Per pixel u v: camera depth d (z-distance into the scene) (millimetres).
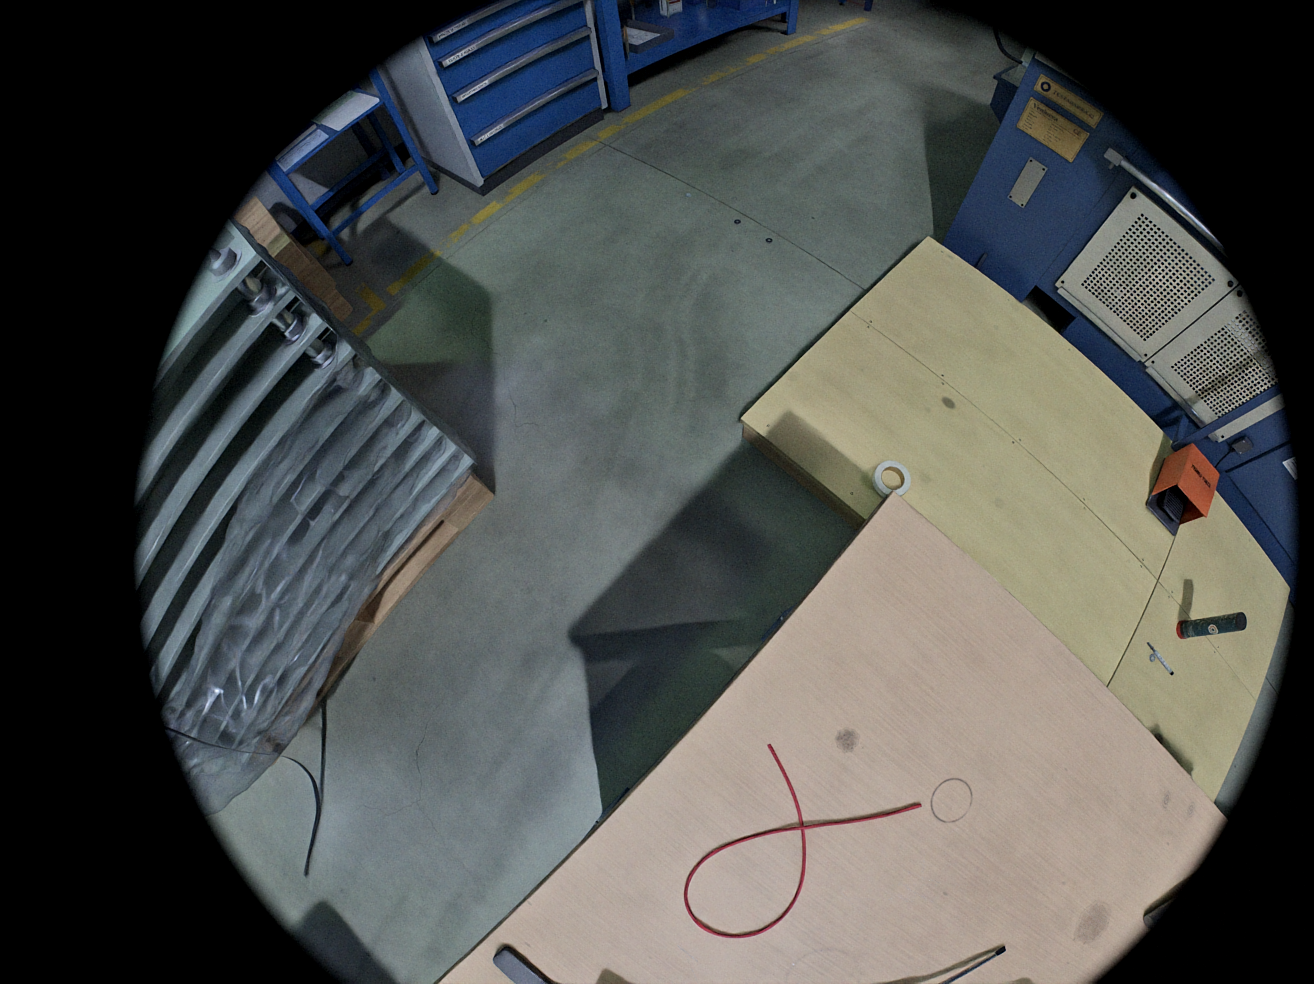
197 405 503
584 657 1285
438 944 1069
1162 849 372
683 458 1420
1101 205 1020
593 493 1394
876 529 459
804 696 423
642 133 1803
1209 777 1047
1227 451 1209
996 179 1204
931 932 366
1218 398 1223
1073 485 1270
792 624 438
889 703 421
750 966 361
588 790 1200
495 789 1195
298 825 1135
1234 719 1087
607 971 358
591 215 1666
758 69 1965
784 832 394
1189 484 1130
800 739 414
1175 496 1219
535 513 1380
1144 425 1327
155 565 609
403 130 1393
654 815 397
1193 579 1201
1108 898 363
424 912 1093
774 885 382
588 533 1366
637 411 1456
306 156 1176
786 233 1639
